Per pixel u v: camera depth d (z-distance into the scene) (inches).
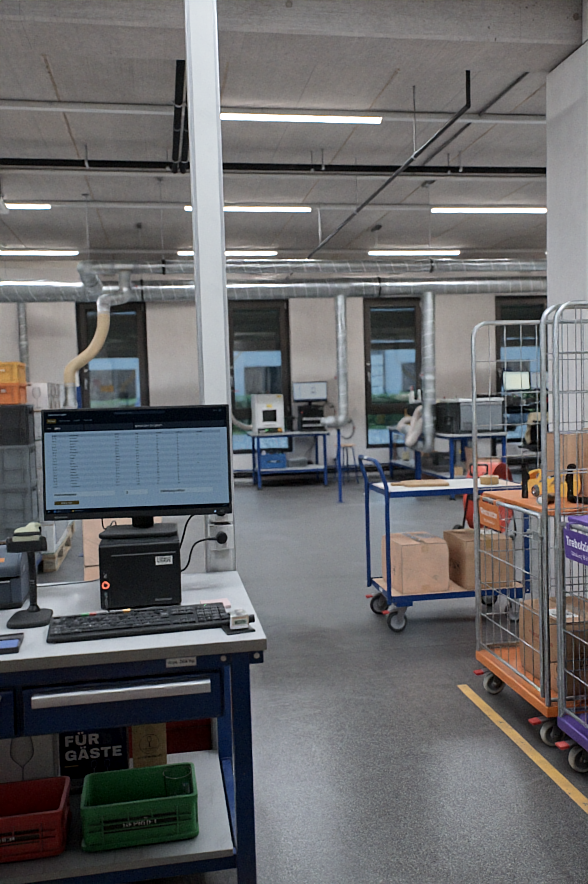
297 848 101.54
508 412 527.52
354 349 516.58
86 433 92.92
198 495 93.44
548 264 186.76
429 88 224.84
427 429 418.58
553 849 99.94
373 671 163.89
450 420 411.88
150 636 77.50
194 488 93.44
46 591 97.13
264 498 439.49
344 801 112.65
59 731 73.78
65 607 89.36
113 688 73.61
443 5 164.42
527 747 127.80
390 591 187.50
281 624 198.97
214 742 106.52
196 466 93.53
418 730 135.14
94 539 160.78
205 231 102.86
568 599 141.76
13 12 151.13
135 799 89.90
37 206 336.85
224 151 276.12
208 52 101.80
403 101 234.16
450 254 501.84
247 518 370.42
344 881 94.54
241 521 362.19
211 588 95.93
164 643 75.17
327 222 396.23
